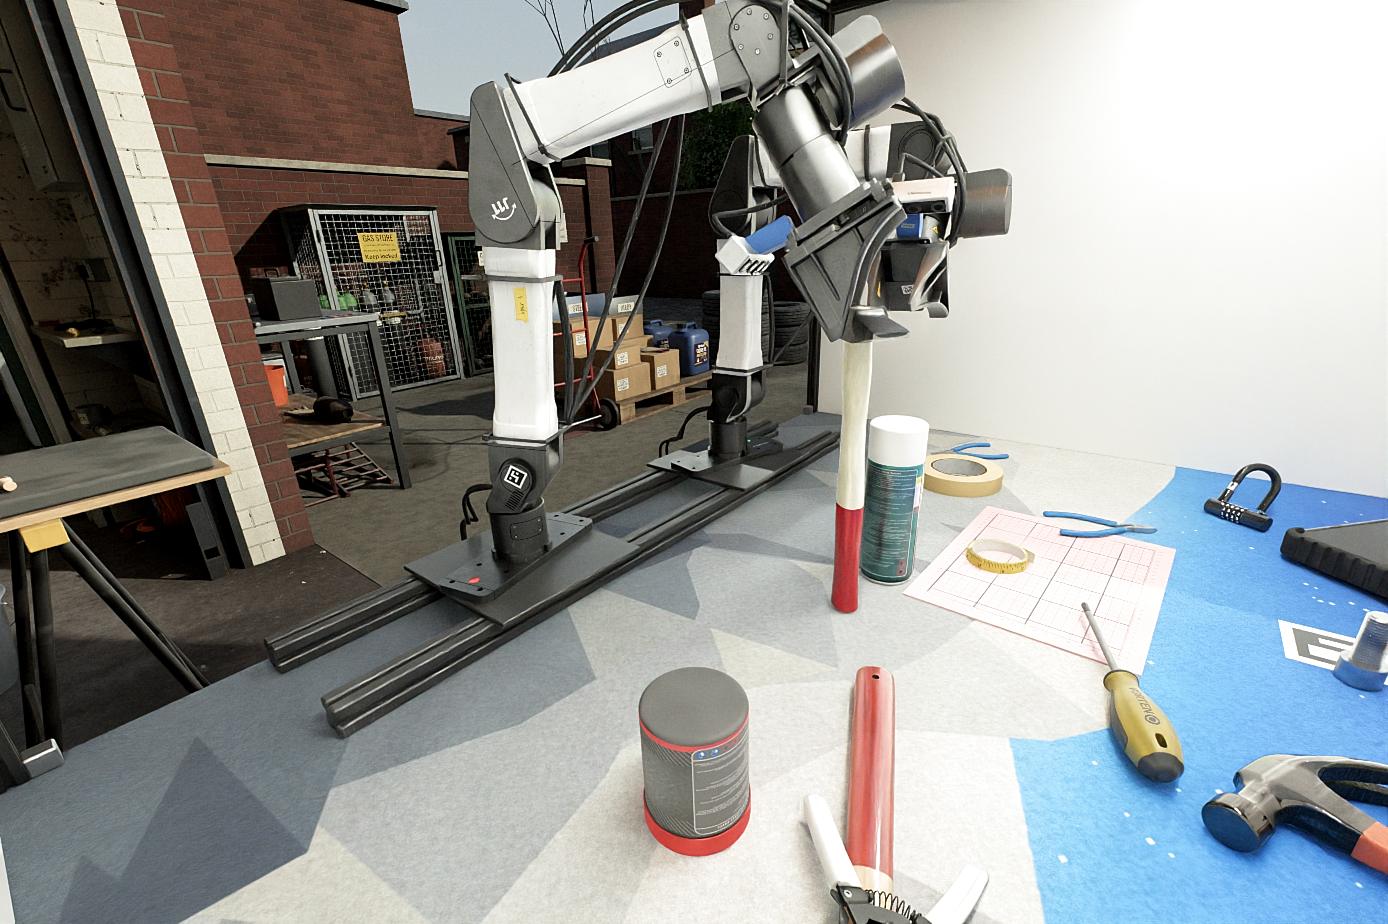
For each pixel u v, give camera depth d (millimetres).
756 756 474
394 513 2752
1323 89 792
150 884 394
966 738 484
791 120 513
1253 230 872
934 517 862
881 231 569
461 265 5929
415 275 5552
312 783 465
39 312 2440
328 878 393
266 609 2039
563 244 6813
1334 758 416
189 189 1967
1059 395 1088
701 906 369
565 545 733
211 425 2138
